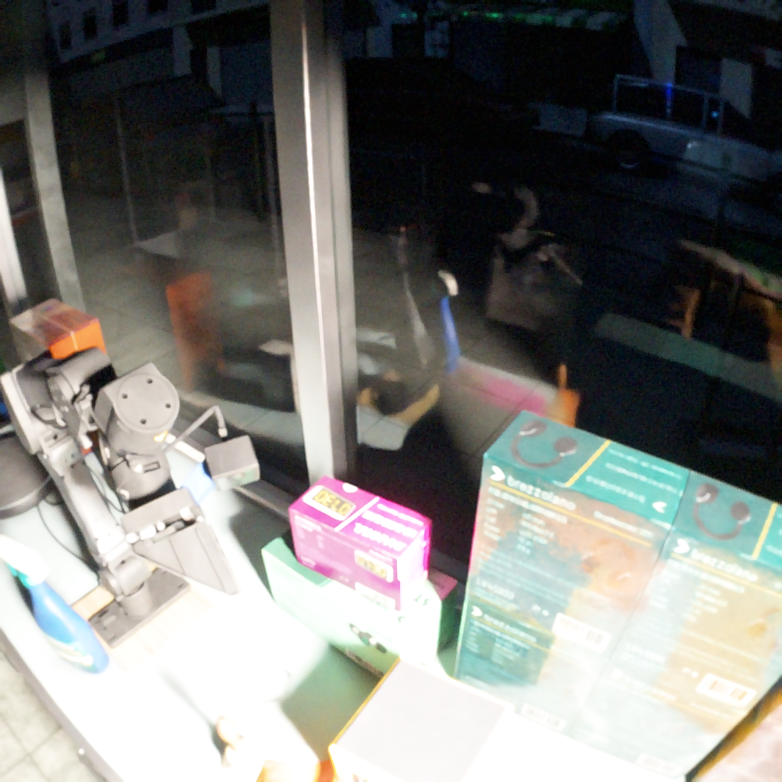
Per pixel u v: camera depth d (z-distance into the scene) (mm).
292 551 853
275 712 770
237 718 758
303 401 962
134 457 491
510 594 633
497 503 577
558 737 718
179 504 504
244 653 855
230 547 1043
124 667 807
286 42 630
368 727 618
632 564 510
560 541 551
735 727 576
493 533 601
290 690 802
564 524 538
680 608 497
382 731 614
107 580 801
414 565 745
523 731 733
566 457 548
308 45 624
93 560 1003
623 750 658
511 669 705
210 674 819
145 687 790
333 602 787
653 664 552
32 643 832
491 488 572
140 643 849
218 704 776
